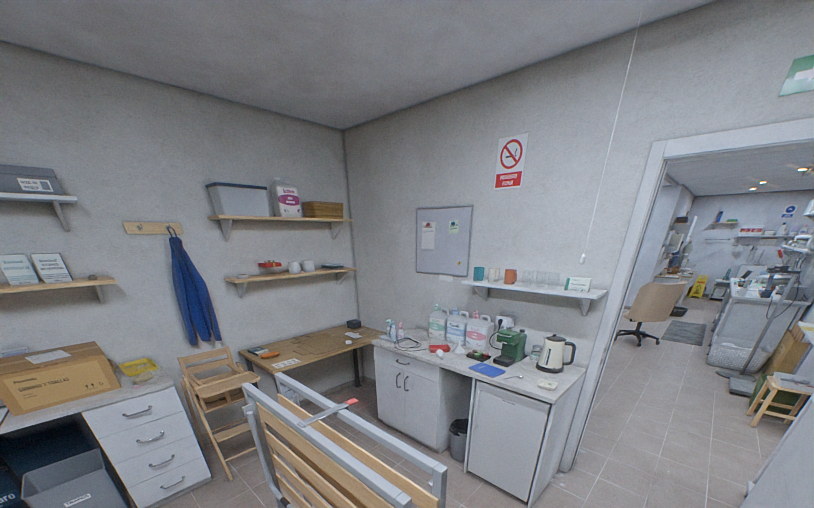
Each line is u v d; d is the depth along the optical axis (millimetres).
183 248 2181
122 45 1543
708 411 3311
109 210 1937
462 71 1815
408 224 2704
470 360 2257
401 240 2818
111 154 1872
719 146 1387
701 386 3843
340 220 2846
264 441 1171
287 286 2914
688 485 2351
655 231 6813
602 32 1468
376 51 1609
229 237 2451
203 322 2353
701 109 1393
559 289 1911
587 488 2331
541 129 1820
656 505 2182
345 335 3163
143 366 2184
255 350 2709
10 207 1670
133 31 1437
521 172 1967
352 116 2504
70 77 1681
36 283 1724
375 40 1517
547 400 1754
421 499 739
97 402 1734
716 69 1328
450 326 2557
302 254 2924
